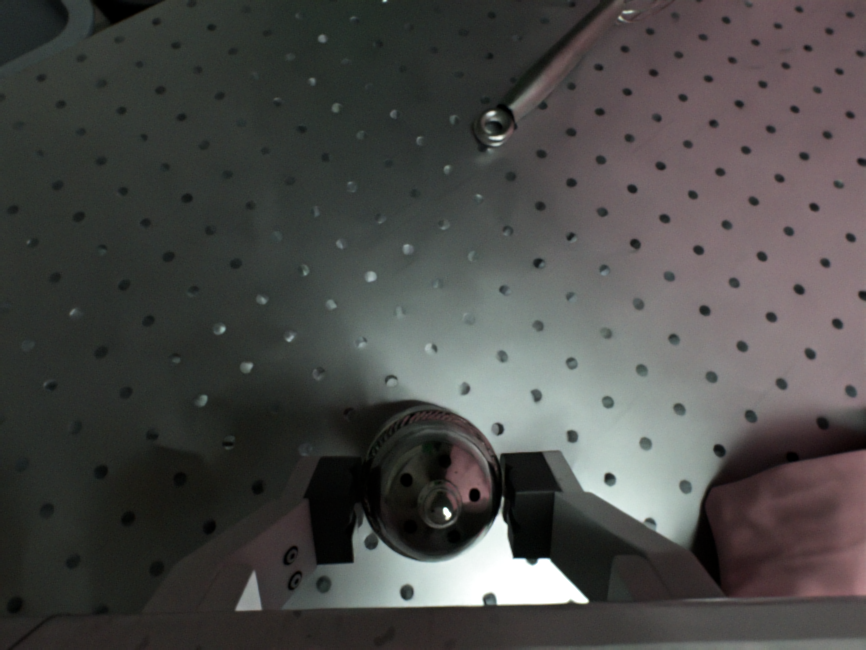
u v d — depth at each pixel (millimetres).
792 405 197
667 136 241
